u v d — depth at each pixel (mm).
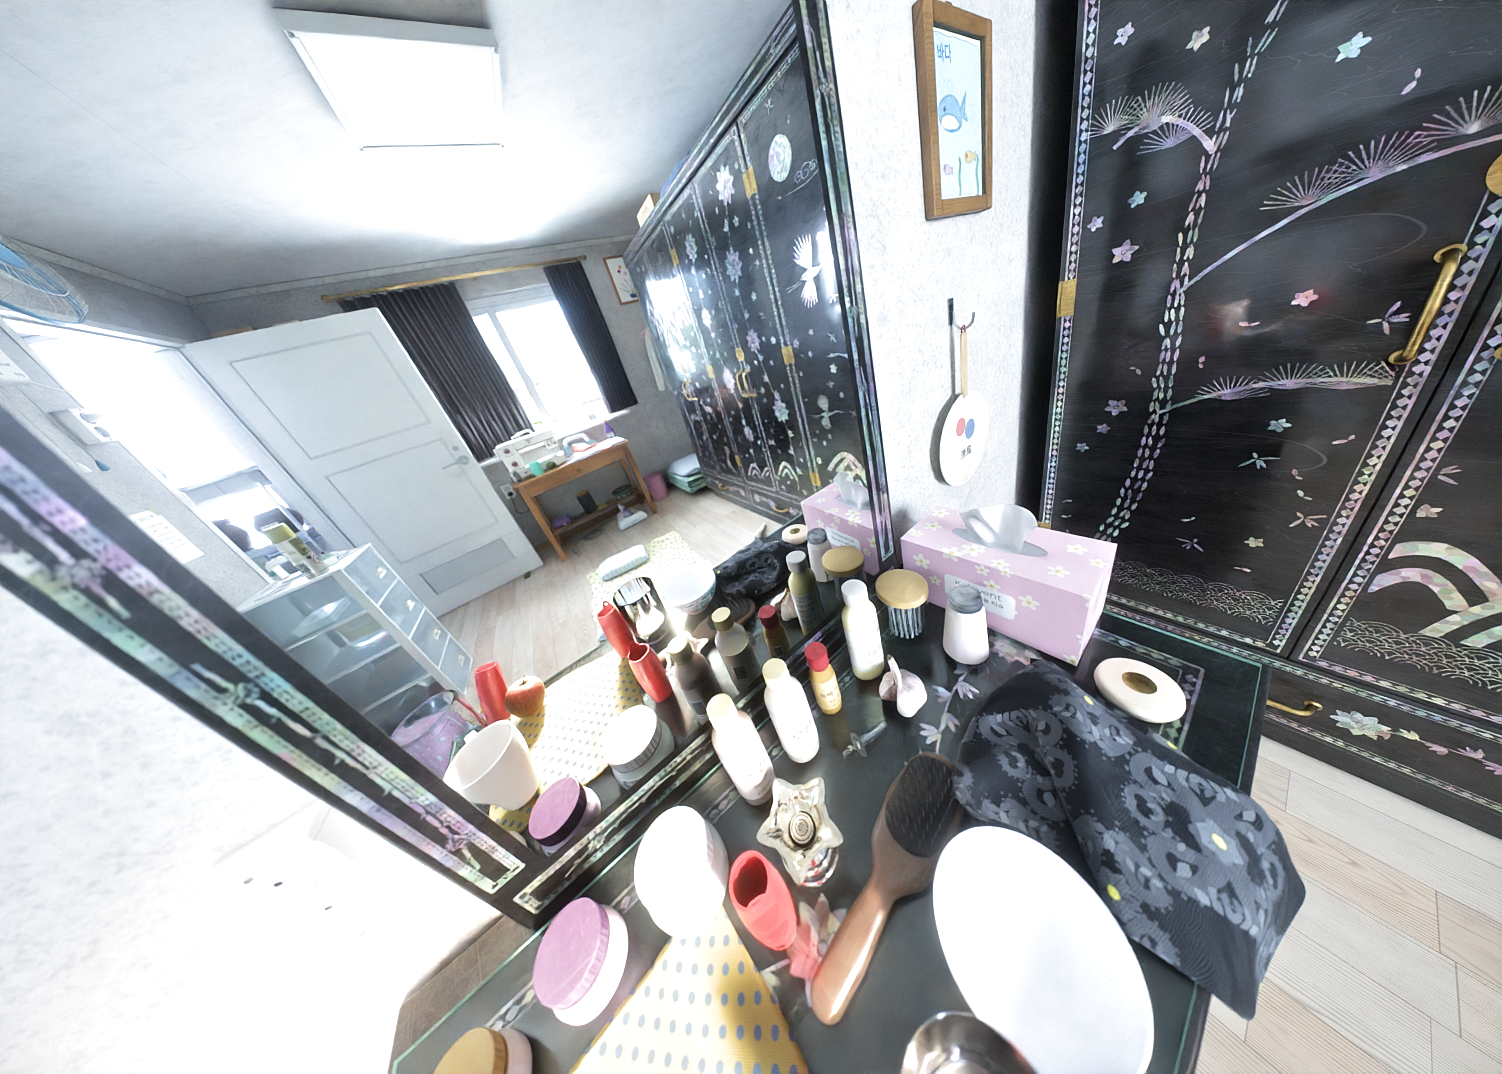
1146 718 353
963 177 555
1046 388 968
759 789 377
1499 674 496
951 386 679
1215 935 236
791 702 375
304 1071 302
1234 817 279
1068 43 671
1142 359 665
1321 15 405
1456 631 513
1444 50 361
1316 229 470
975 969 245
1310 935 561
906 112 470
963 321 656
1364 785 682
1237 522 657
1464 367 429
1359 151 424
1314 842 642
